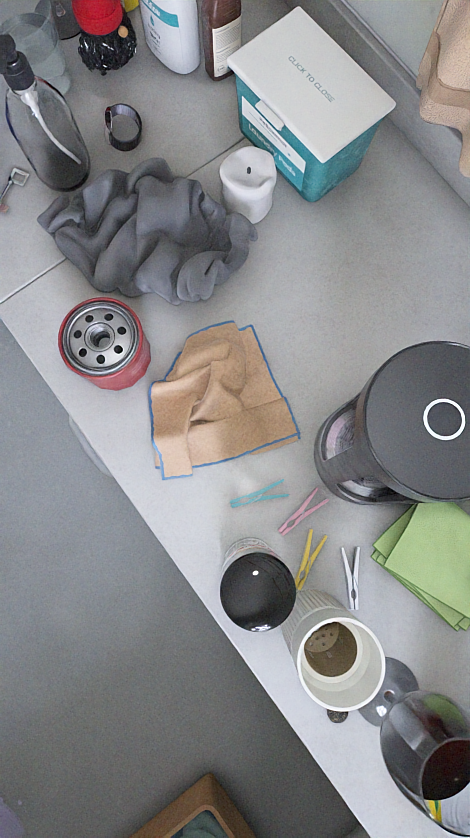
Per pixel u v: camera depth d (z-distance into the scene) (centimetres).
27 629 151.9
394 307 73.1
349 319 72.8
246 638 65.7
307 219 75.4
